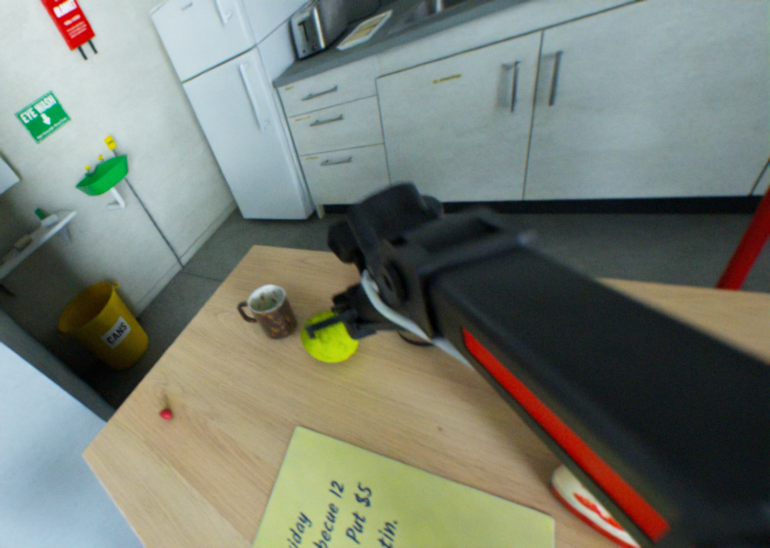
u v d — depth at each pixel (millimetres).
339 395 570
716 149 978
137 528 580
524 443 416
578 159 1180
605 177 1169
